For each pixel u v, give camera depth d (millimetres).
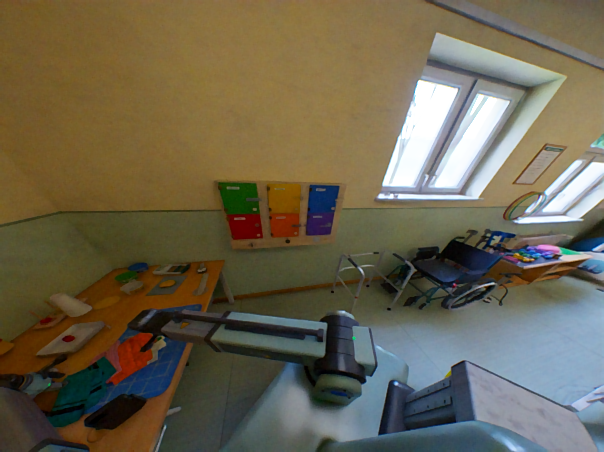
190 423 900
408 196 1500
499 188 1663
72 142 769
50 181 835
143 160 870
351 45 790
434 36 841
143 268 1169
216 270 1242
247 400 1000
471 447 53
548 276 2391
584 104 1295
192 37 669
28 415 289
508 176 1588
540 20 903
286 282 1782
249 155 971
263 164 1018
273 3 665
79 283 979
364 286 2050
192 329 387
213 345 368
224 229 1225
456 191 1762
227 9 648
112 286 1033
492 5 821
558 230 2587
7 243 725
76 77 662
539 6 866
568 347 1423
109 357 624
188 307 909
